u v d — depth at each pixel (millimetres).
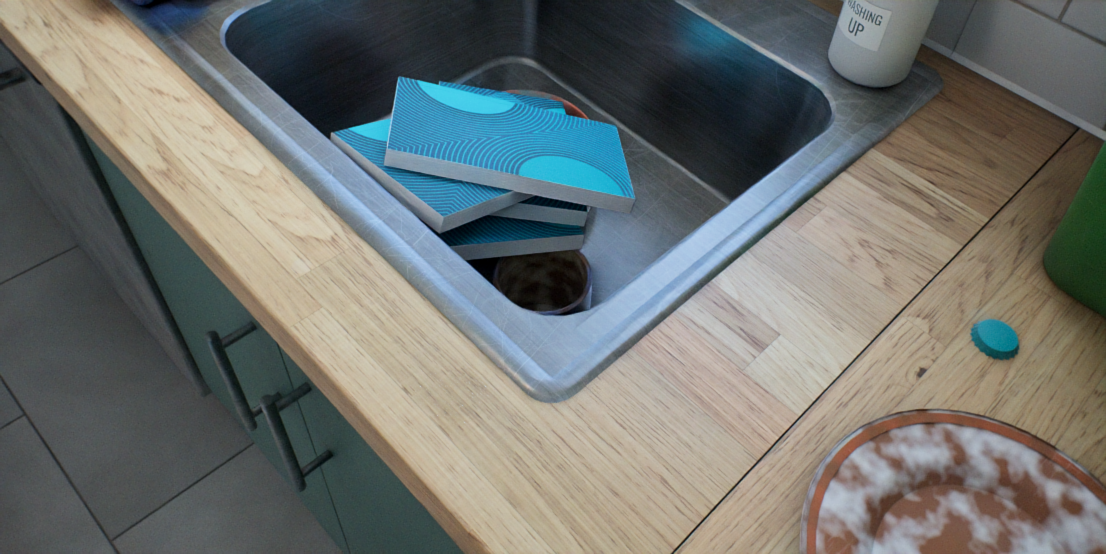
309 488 1144
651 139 972
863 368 578
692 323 591
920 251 653
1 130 1522
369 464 793
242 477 1440
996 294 630
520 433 526
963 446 528
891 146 731
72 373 1544
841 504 496
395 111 717
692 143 927
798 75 789
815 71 789
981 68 806
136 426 1486
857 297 618
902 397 565
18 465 1427
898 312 612
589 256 859
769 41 814
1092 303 623
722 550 489
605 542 487
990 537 502
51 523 1370
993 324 604
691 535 493
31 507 1384
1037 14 747
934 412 539
